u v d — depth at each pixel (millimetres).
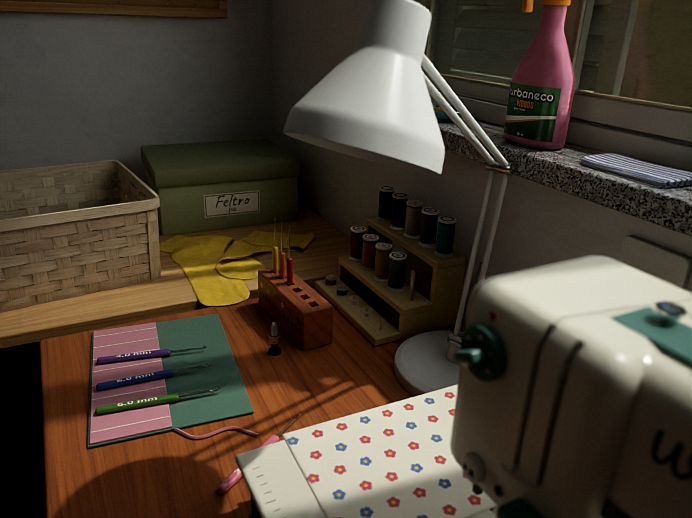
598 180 585
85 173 1125
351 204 1189
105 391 685
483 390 342
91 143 1333
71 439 615
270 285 852
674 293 328
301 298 805
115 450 602
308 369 752
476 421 353
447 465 499
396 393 710
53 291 895
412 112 420
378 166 1066
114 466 581
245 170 1191
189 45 1354
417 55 445
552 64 657
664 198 524
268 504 453
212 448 610
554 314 301
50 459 587
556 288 329
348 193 1194
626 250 609
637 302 316
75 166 1111
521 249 763
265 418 658
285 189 1250
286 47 1367
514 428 322
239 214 1227
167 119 1392
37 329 823
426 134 423
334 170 1237
